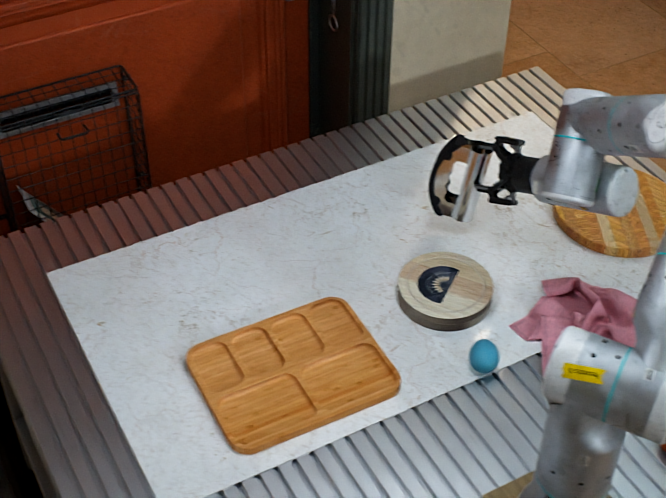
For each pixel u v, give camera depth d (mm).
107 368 2146
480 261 2383
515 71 4328
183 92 2904
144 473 1964
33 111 2597
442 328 2222
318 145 2699
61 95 2643
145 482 1966
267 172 2608
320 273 2350
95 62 2716
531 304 2288
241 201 2542
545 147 2688
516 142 2232
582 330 1647
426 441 2025
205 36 2829
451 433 2039
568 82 4274
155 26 2737
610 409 1589
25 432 2700
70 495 1930
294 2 2893
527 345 2202
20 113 2697
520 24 4590
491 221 2481
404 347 2195
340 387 2105
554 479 1749
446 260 2328
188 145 3022
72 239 2426
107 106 2804
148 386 2113
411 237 2439
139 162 2975
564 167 1999
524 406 2088
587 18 4631
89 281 2326
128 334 2214
